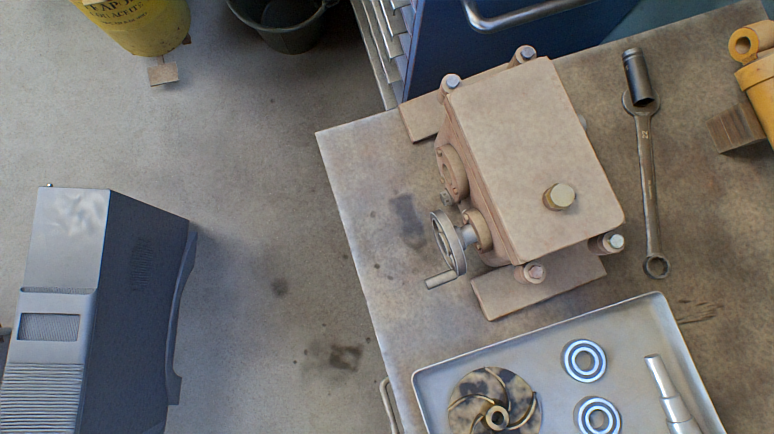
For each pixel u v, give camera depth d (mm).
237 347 1491
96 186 1567
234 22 1653
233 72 1626
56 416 996
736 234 677
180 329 1500
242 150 1585
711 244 675
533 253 508
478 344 655
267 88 1618
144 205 1237
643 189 681
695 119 702
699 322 660
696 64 715
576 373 633
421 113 690
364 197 686
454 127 553
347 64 1630
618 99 707
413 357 652
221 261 1531
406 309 662
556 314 661
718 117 675
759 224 679
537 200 516
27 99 1611
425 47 872
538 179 520
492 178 520
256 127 1597
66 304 1029
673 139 698
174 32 1520
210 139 1591
